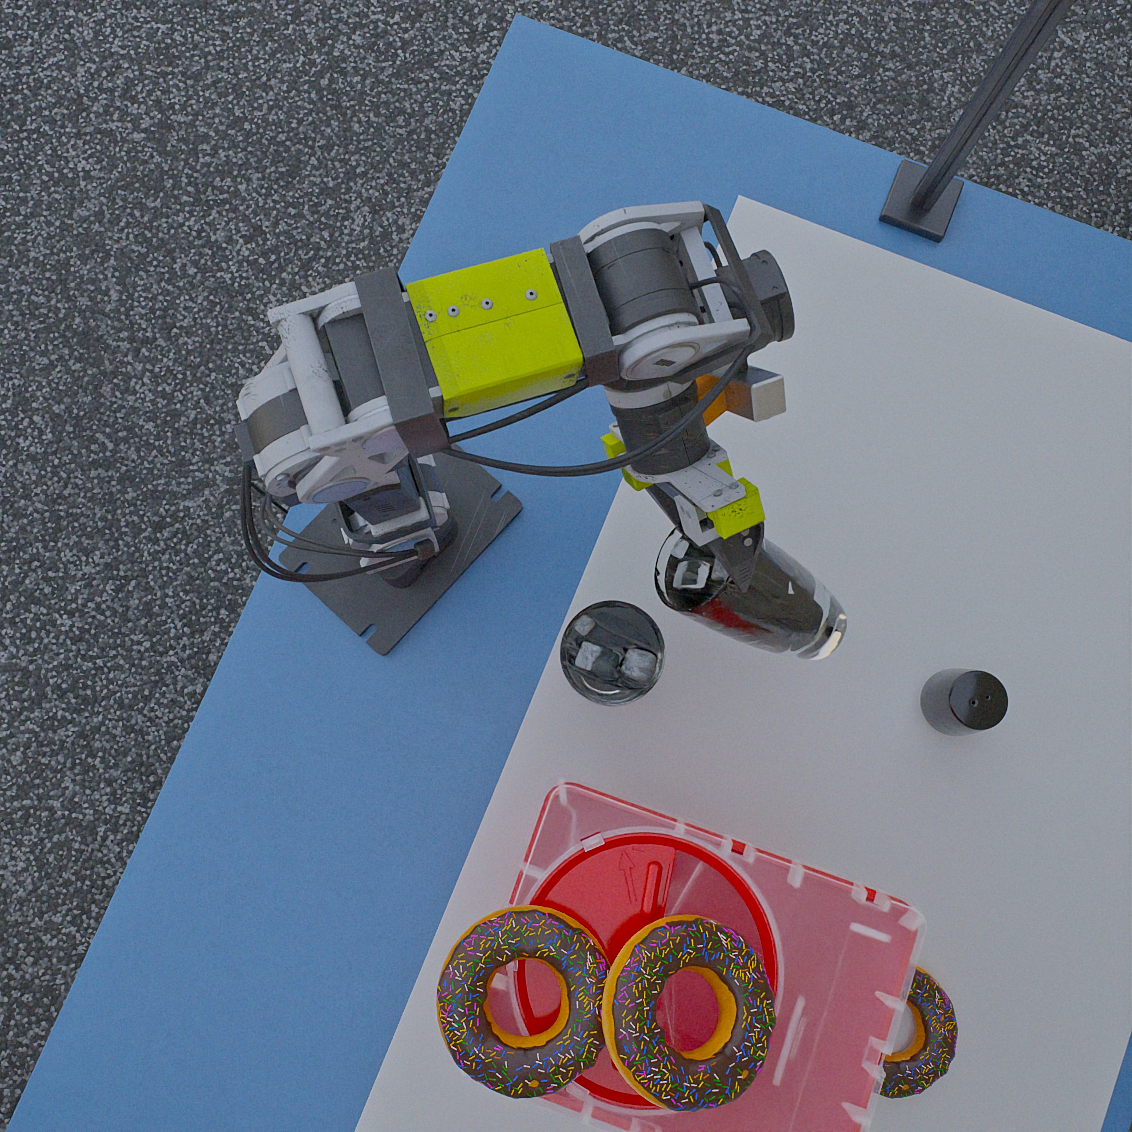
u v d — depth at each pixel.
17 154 1.908
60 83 1.928
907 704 0.925
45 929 1.704
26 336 1.856
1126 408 0.965
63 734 1.751
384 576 0.878
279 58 1.935
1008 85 0.797
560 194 1.000
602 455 0.961
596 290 0.568
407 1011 0.888
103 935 0.899
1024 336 0.976
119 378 1.843
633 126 1.010
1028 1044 0.882
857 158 1.004
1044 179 1.894
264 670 0.933
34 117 1.918
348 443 0.549
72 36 1.943
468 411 0.584
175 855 0.909
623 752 0.920
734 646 0.933
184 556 1.796
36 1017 1.684
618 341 0.573
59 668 1.768
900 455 0.959
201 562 1.794
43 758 1.745
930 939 0.895
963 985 0.890
